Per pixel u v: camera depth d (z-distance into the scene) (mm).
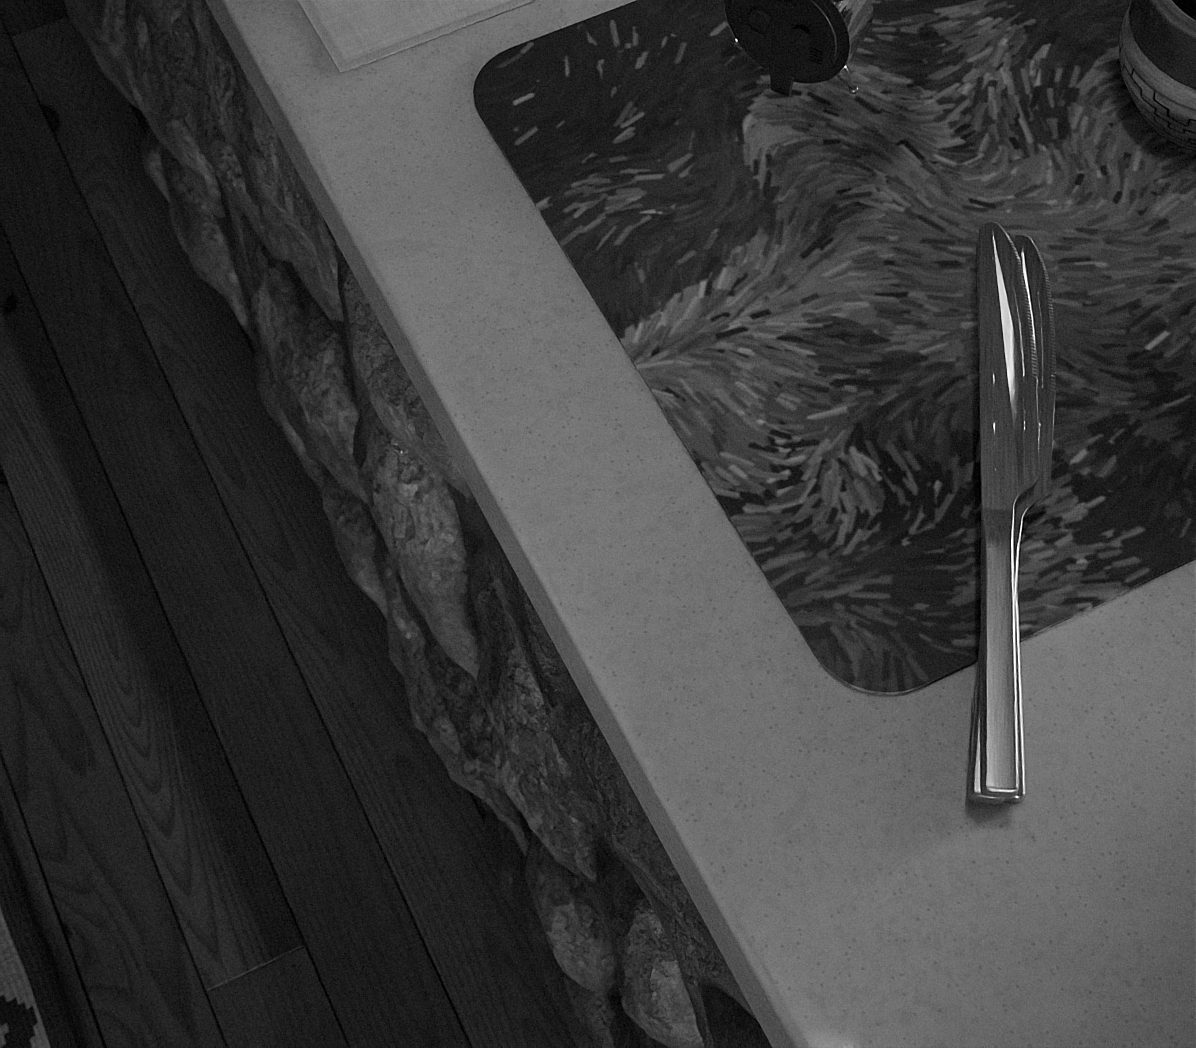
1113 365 755
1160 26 769
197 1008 1574
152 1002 1578
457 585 1209
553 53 852
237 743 1696
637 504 733
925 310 772
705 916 679
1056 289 775
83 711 1717
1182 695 684
